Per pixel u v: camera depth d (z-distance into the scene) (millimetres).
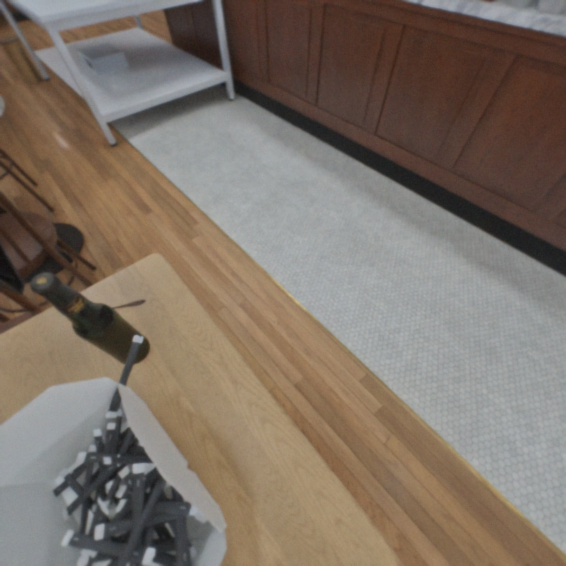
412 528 941
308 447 424
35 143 2316
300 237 1691
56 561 310
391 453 1062
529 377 1214
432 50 1388
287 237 1692
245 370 490
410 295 1453
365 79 1726
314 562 353
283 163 2120
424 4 1297
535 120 1248
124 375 366
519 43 1150
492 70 1259
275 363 1261
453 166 1621
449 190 1714
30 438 316
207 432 437
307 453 419
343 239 1678
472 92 1367
